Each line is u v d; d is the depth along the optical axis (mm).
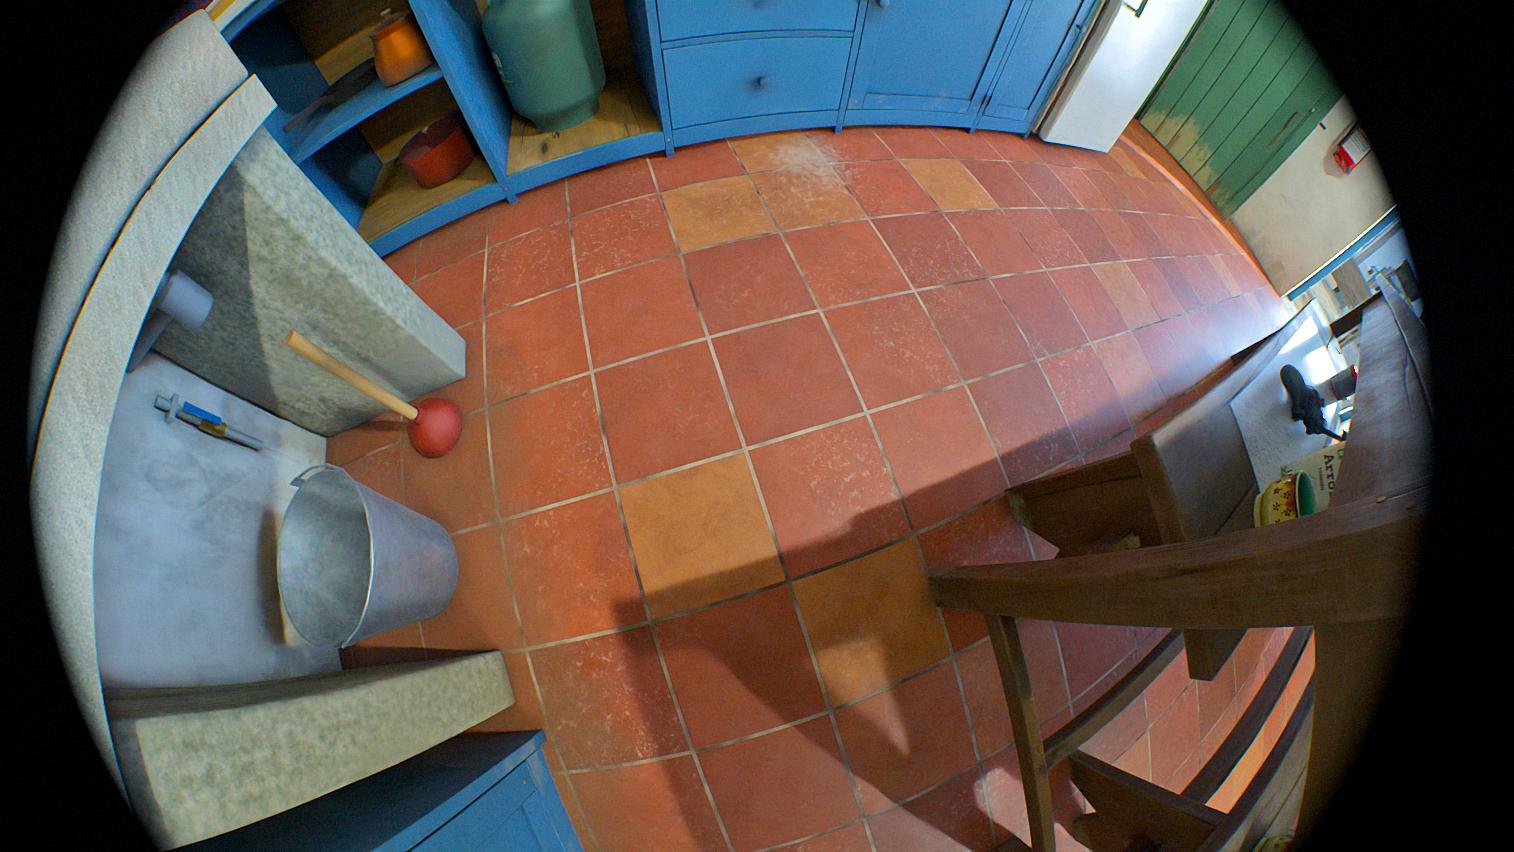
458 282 897
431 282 904
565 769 571
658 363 810
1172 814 242
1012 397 787
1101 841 379
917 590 672
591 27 723
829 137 1060
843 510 719
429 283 903
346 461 749
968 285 879
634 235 921
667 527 712
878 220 939
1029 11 609
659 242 912
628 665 637
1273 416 294
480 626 650
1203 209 1185
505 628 650
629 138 932
